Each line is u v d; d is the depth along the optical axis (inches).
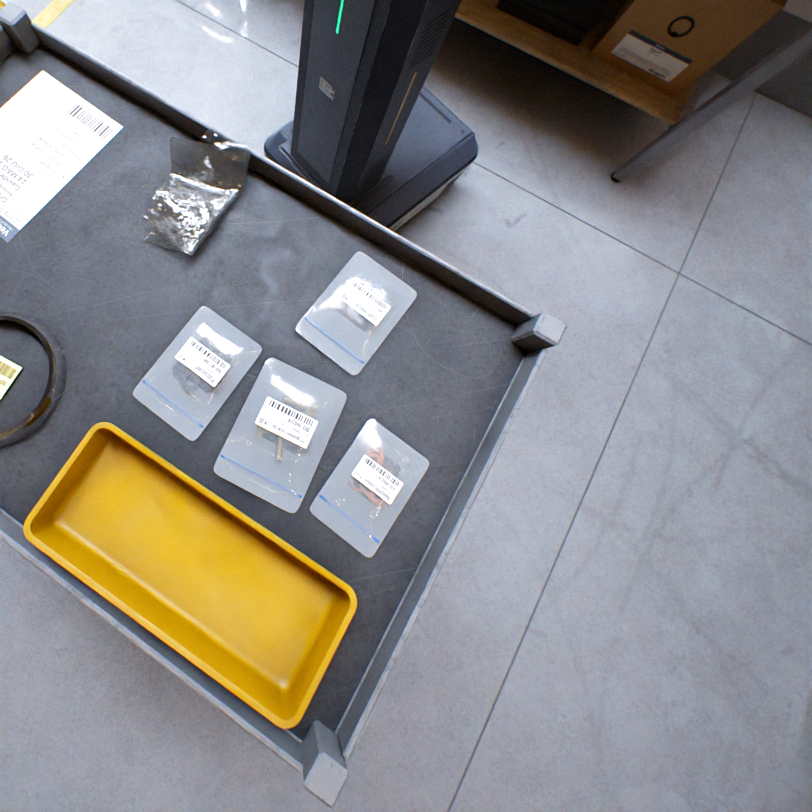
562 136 64.65
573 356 56.07
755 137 65.26
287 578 17.03
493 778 44.47
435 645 47.42
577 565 49.75
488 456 17.50
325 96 37.66
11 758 44.06
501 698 46.28
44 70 23.11
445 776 44.43
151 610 15.92
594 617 48.43
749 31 45.72
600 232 60.70
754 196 62.66
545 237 60.34
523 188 62.26
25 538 16.87
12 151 21.79
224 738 44.87
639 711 46.23
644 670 47.21
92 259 20.42
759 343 57.01
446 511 17.96
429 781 44.29
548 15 54.91
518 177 62.71
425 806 43.76
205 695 15.09
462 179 62.44
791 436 53.99
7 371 18.88
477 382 19.29
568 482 52.07
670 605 48.89
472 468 18.14
